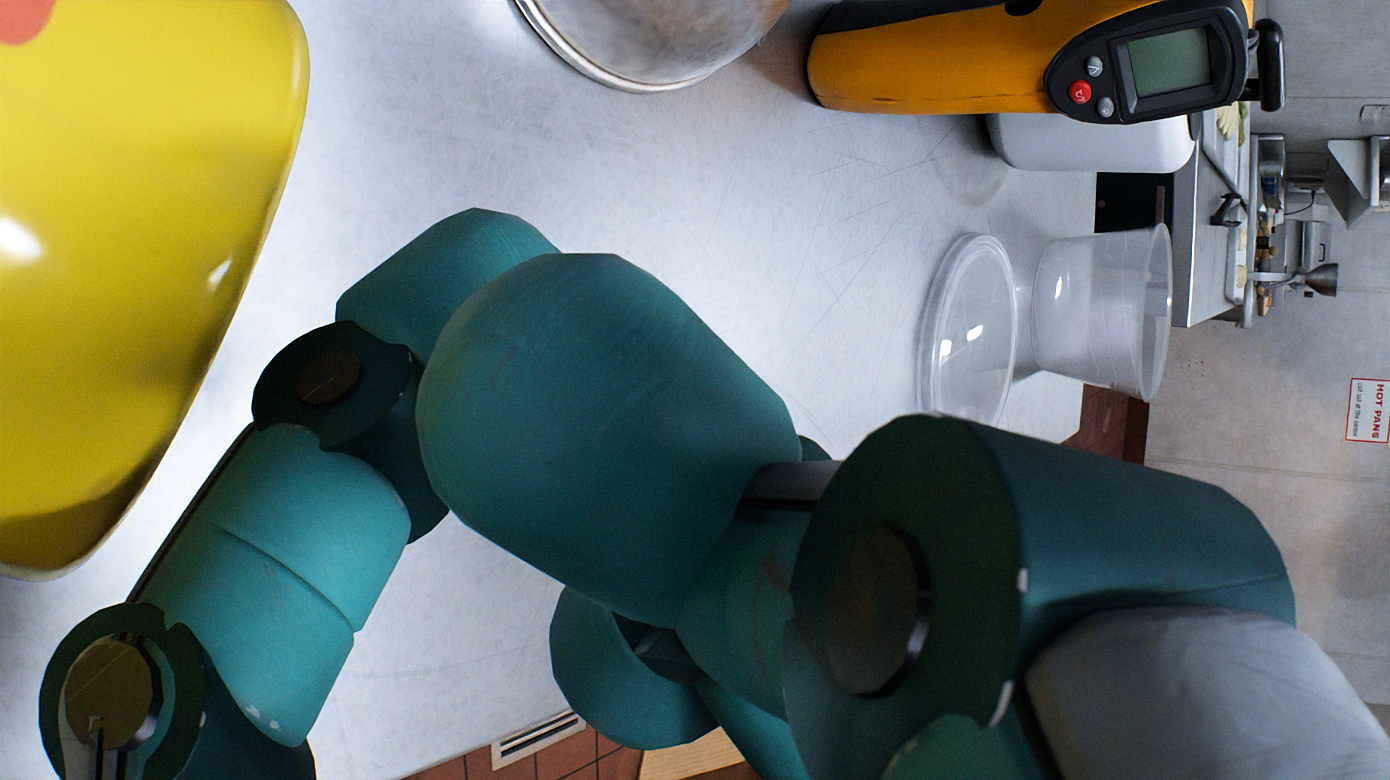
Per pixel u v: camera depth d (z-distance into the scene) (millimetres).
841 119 321
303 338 72
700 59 215
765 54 278
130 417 56
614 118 219
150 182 58
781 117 287
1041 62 251
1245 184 2148
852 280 331
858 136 333
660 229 236
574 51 201
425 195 169
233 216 65
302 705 50
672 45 204
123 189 55
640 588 50
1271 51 359
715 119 256
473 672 174
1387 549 4447
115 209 54
